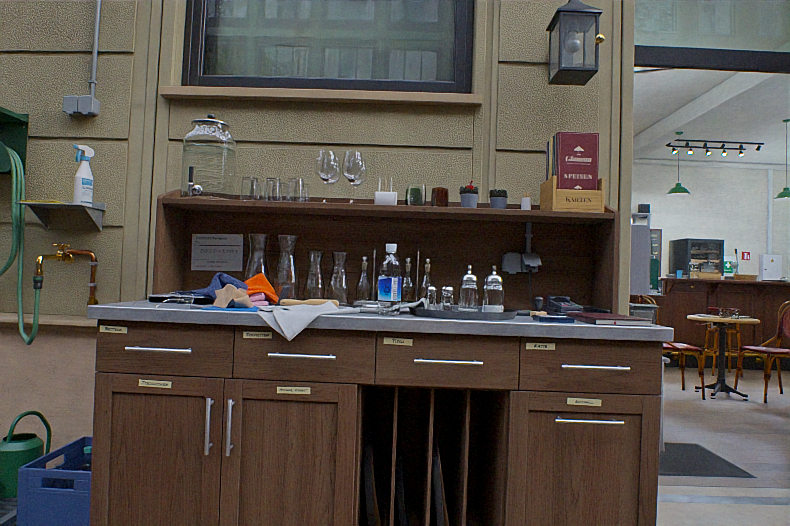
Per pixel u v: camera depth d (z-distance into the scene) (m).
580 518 1.525
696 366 6.496
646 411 1.523
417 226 2.099
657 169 8.952
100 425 1.551
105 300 2.205
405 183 2.195
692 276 6.381
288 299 1.814
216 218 2.115
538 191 2.183
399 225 2.100
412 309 1.655
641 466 1.519
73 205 2.060
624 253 2.172
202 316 1.534
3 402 2.175
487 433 1.847
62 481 1.914
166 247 1.958
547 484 1.529
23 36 2.243
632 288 2.202
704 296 6.532
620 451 1.528
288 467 1.545
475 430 2.077
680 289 6.533
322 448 1.544
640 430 1.529
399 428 2.082
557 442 1.532
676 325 6.529
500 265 2.088
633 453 1.527
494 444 1.701
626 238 2.173
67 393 2.171
